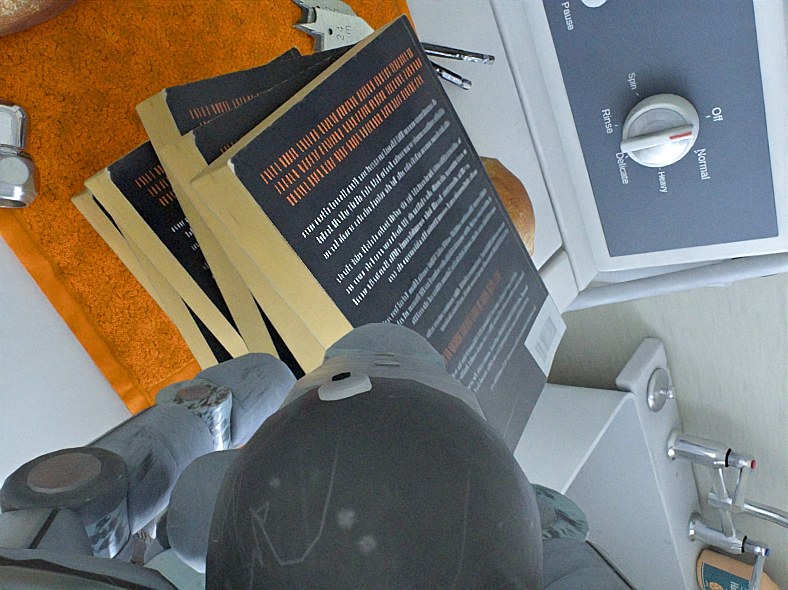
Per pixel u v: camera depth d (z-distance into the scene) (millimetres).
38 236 248
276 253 181
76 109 254
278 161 174
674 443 869
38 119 245
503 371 255
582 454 711
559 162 524
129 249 259
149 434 87
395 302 208
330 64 218
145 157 216
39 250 249
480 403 242
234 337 250
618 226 545
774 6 398
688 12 419
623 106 479
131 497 78
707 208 496
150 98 204
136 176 214
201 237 225
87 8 254
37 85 244
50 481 72
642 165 501
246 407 105
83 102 256
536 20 473
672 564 966
